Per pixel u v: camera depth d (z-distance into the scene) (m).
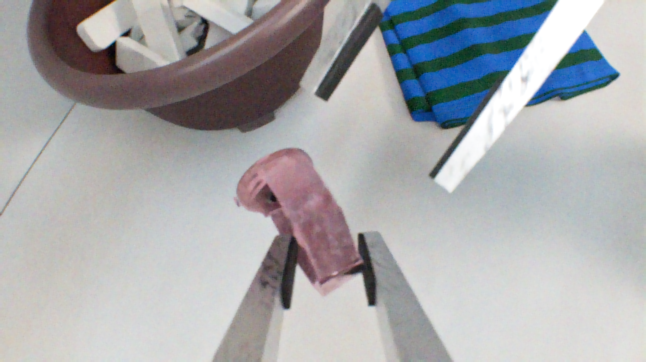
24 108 0.374
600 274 0.276
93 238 0.356
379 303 0.087
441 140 0.343
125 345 0.309
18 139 0.380
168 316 0.315
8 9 0.318
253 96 0.305
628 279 0.270
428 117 0.352
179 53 0.322
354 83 0.382
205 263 0.329
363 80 0.382
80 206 0.373
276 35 0.224
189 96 0.230
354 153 0.351
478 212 0.312
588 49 0.348
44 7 0.279
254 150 0.368
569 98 0.338
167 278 0.329
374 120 0.362
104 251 0.348
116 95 0.222
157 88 0.219
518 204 0.309
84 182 0.384
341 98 0.377
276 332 0.081
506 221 0.306
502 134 0.337
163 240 0.344
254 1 0.321
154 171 0.376
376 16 0.103
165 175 0.372
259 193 0.110
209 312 0.311
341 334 0.290
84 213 0.369
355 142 0.355
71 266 0.347
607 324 0.260
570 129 0.328
